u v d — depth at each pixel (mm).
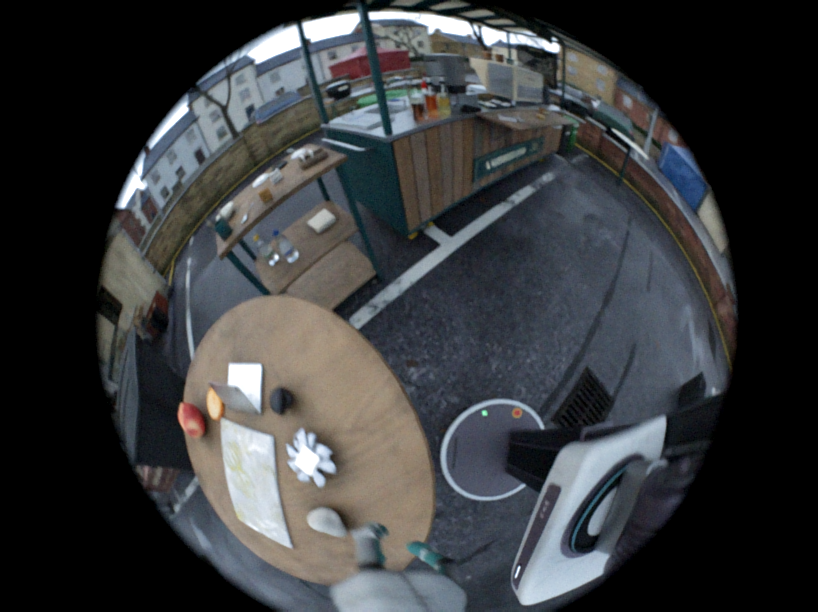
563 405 1201
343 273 1559
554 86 1121
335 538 243
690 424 67
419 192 1323
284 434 327
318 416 338
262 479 289
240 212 747
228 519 219
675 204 1229
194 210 2452
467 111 992
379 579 53
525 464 691
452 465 951
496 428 1000
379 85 605
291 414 341
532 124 962
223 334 417
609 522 85
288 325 406
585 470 142
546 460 534
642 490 58
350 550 231
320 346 384
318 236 1184
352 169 1428
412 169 1147
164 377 633
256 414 342
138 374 324
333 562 211
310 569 190
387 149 980
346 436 323
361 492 285
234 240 676
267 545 207
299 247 1171
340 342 384
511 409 1026
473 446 979
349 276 1543
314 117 3080
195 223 2670
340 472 300
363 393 348
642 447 127
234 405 332
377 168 1192
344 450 314
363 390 350
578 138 2425
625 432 158
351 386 354
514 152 1569
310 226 1229
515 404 1034
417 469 297
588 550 78
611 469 130
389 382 352
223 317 435
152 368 521
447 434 1018
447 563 98
